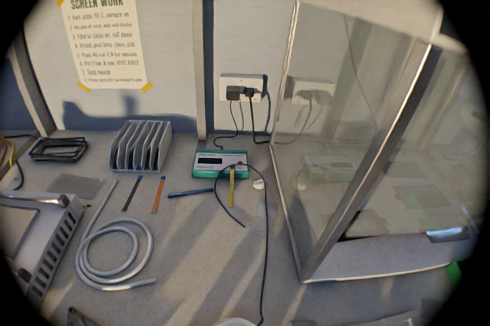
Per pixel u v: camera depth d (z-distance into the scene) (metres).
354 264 0.401
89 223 0.442
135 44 0.564
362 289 0.378
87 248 0.407
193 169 0.566
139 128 0.654
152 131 0.644
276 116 0.622
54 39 0.535
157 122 0.678
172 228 0.460
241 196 0.540
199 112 0.642
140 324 0.317
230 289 0.373
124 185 0.543
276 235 0.462
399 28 0.161
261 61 0.607
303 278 0.367
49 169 0.565
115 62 0.590
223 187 0.559
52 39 0.535
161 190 0.539
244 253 0.427
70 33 0.530
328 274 0.385
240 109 0.699
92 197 0.505
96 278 0.358
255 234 0.461
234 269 0.401
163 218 0.477
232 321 0.253
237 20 0.539
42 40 0.532
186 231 0.456
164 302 0.348
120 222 0.460
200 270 0.396
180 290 0.365
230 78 0.599
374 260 0.407
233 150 0.639
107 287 0.348
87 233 0.427
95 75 0.610
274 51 0.590
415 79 0.150
